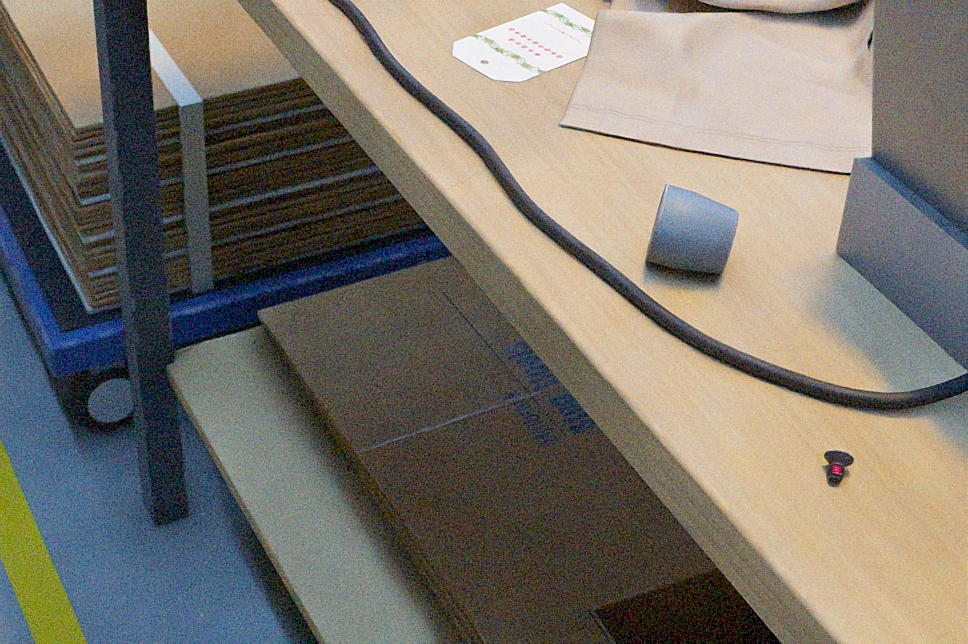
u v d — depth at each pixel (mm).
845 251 724
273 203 1821
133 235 1545
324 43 863
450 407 1579
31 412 1913
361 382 1603
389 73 840
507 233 731
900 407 640
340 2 891
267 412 1603
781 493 605
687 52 842
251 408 1606
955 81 621
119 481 1828
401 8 899
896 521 595
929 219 666
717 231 693
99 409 1857
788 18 898
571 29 886
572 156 784
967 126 626
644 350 669
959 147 638
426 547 1430
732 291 704
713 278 711
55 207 1842
